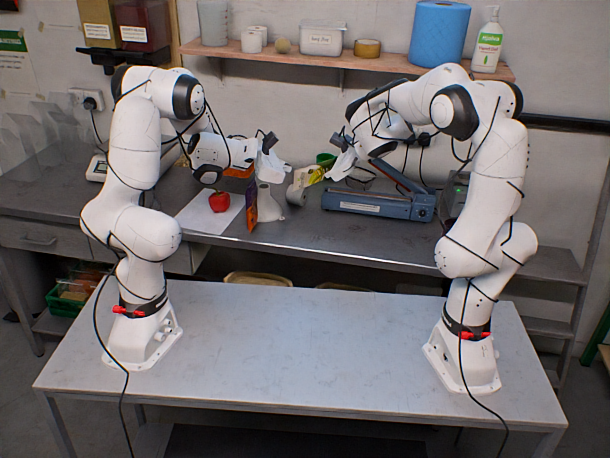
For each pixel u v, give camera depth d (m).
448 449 1.844
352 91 1.957
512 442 2.044
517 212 2.109
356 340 1.305
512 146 0.958
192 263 1.844
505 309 1.434
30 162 2.109
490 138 0.973
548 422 1.112
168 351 1.247
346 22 1.820
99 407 2.110
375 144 1.358
